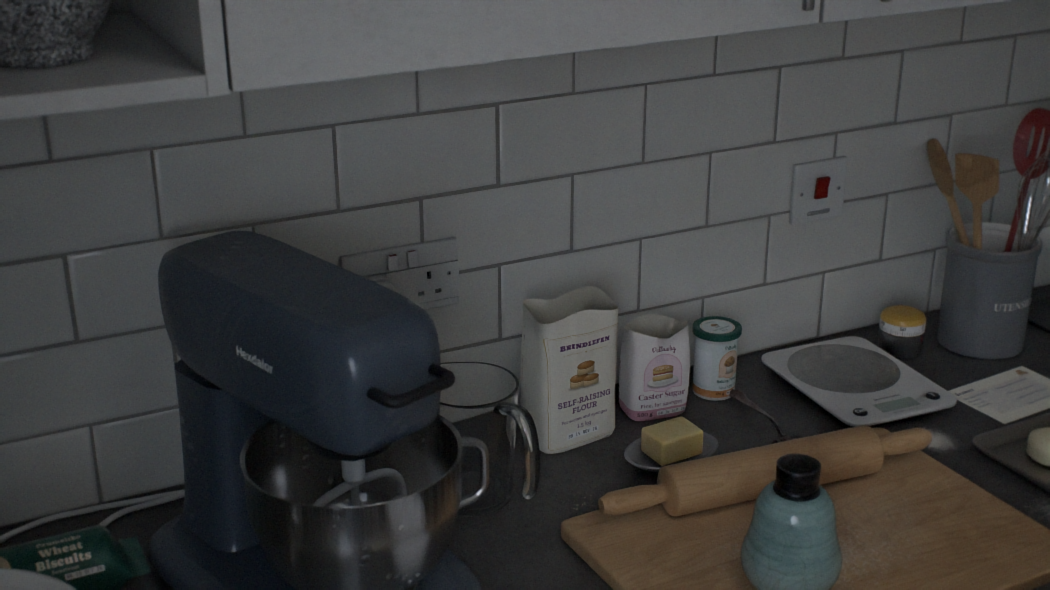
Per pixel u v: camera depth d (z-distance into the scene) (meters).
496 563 1.439
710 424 1.720
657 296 1.798
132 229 1.452
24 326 1.438
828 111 1.816
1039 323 1.987
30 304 1.433
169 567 1.384
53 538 1.357
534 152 1.637
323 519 1.191
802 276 1.901
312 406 1.186
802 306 1.919
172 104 1.424
